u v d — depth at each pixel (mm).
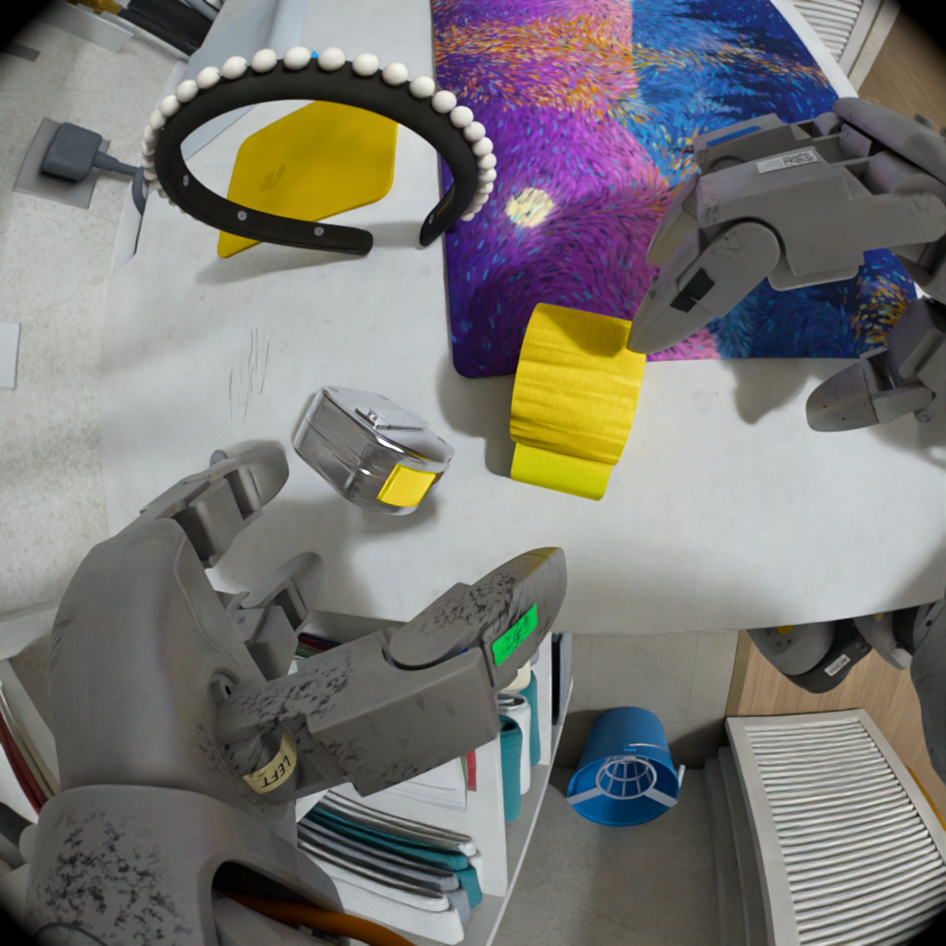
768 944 265
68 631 54
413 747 73
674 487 181
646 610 189
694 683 1015
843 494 151
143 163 98
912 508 135
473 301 199
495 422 206
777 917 305
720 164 93
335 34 217
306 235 199
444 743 76
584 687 1124
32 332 257
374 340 224
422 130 104
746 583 172
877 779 518
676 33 137
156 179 115
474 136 113
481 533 213
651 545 186
